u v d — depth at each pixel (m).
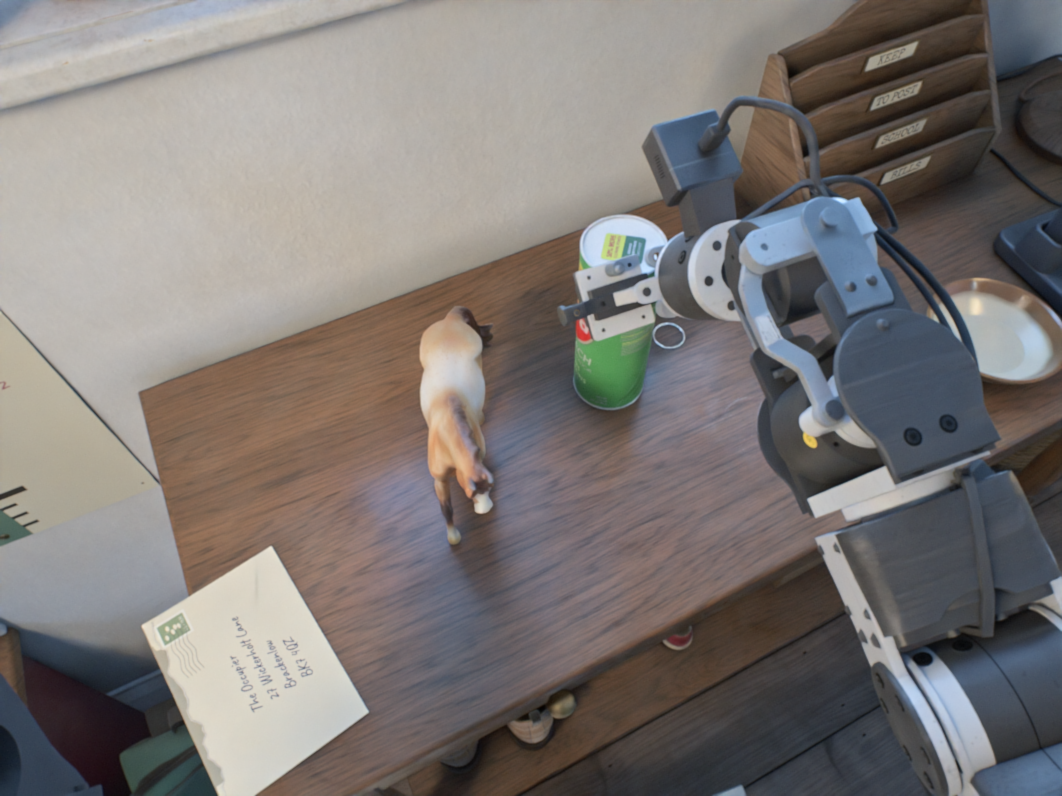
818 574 1.271
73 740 0.996
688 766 1.260
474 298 0.780
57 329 0.654
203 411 0.705
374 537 0.633
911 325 0.329
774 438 0.390
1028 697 0.300
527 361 0.734
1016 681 0.304
